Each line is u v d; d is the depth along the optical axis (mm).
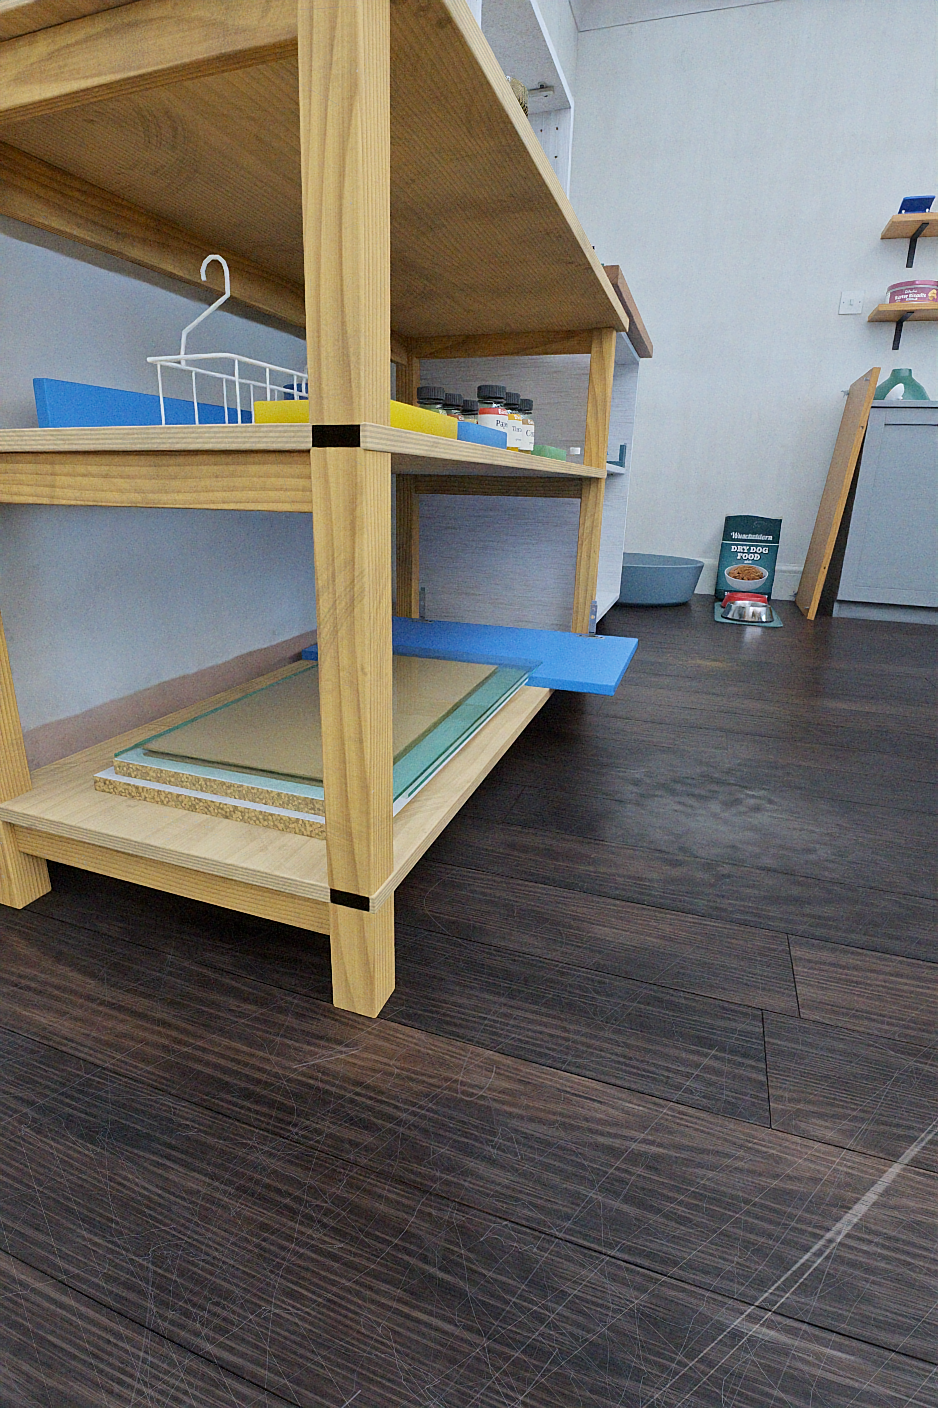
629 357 2144
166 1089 534
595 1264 418
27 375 755
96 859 699
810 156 2621
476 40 501
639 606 2794
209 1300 392
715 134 2704
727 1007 636
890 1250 426
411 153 661
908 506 2497
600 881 839
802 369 2836
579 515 1595
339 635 513
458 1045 587
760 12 2541
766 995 652
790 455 2941
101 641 902
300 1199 454
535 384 1546
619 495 2379
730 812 1027
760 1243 431
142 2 441
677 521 3171
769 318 2824
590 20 2719
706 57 2639
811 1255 423
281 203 789
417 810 726
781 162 2658
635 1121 518
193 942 709
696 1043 593
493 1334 380
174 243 855
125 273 859
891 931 751
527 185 728
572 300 1183
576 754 1238
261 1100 528
